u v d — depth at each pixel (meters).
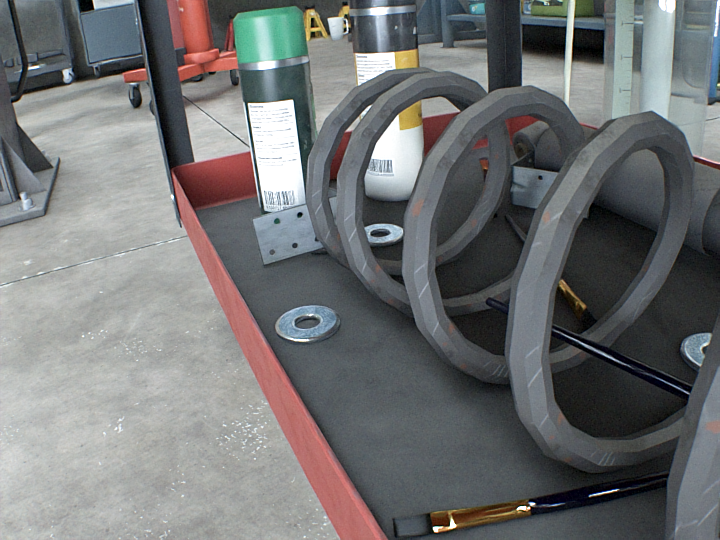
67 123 2.216
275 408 0.294
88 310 0.713
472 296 0.383
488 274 0.425
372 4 0.498
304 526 0.389
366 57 0.525
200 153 1.417
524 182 0.529
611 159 0.202
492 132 0.402
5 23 4.165
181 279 0.771
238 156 0.615
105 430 0.497
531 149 0.586
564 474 0.244
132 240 0.922
